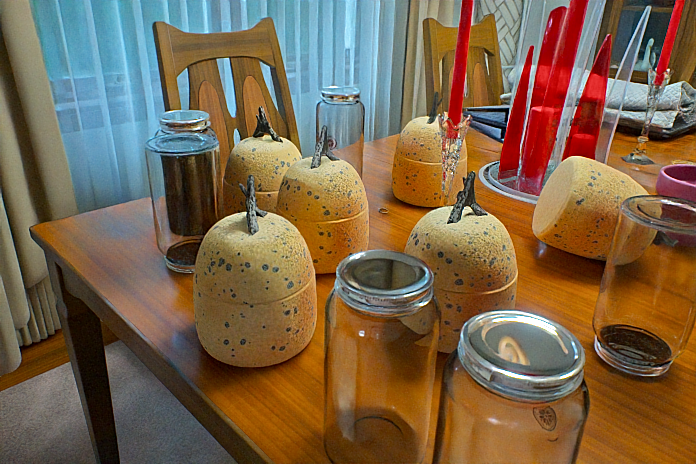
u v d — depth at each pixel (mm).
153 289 873
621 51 2991
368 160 1470
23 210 1645
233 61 1619
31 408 1662
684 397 686
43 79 1511
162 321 797
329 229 886
